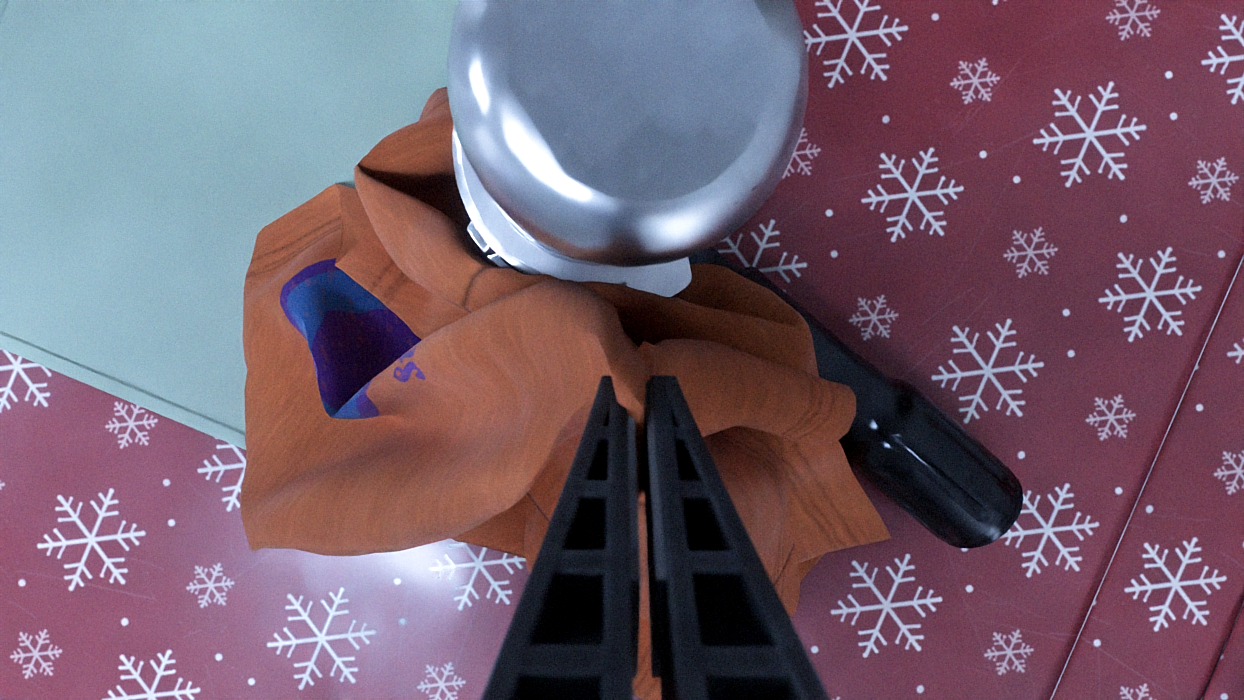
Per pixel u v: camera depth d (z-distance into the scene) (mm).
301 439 212
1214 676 232
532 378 129
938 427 196
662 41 90
